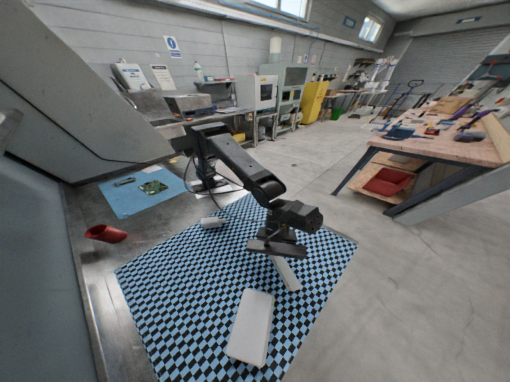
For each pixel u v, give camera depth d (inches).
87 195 27.86
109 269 16.68
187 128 96.55
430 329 33.24
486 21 155.62
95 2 48.93
